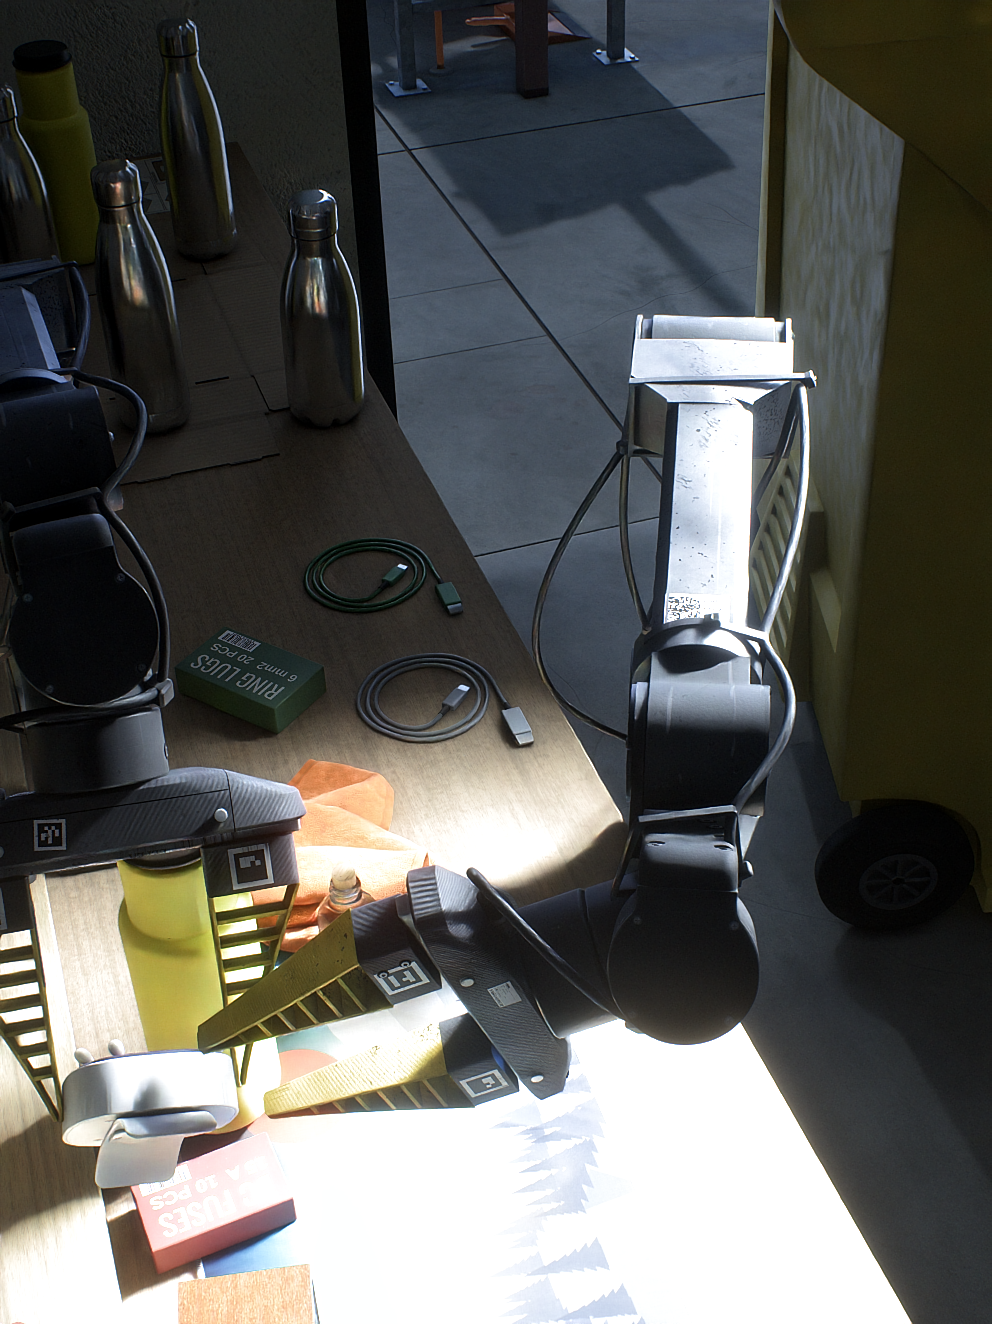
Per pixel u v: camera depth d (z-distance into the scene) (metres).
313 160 2.339
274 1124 1.051
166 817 0.762
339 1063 0.802
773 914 2.329
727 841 0.688
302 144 2.321
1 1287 0.960
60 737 0.748
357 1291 0.962
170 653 1.421
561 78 4.773
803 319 2.333
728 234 3.970
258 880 0.779
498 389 3.451
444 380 3.487
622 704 2.681
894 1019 2.184
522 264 3.884
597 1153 1.028
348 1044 1.097
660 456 0.907
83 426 0.744
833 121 2.067
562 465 3.224
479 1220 0.995
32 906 0.767
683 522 0.808
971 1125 2.056
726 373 0.877
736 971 0.666
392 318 3.702
